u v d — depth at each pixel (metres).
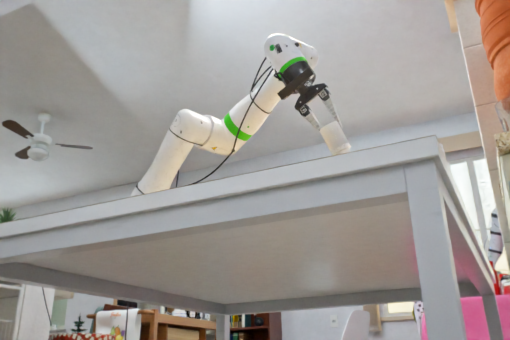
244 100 1.835
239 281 1.823
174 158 1.797
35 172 6.381
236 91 4.643
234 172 6.125
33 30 3.769
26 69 4.244
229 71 4.333
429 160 0.795
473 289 1.955
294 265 1.569
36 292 2.081
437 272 0.733
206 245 1.302
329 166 0.859
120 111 4.951
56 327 6.558
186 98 4.743
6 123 4.464
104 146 5.699
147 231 1.003
